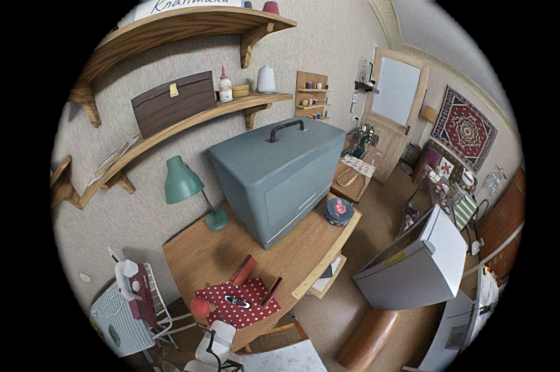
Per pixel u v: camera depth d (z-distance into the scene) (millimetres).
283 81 543
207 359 100
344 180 821
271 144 364
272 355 248
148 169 313
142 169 292
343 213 577
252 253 496
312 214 639
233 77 377
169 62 177
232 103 289
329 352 528
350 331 654
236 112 485
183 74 242
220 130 479
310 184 461
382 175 1895
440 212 516
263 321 314
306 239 550
